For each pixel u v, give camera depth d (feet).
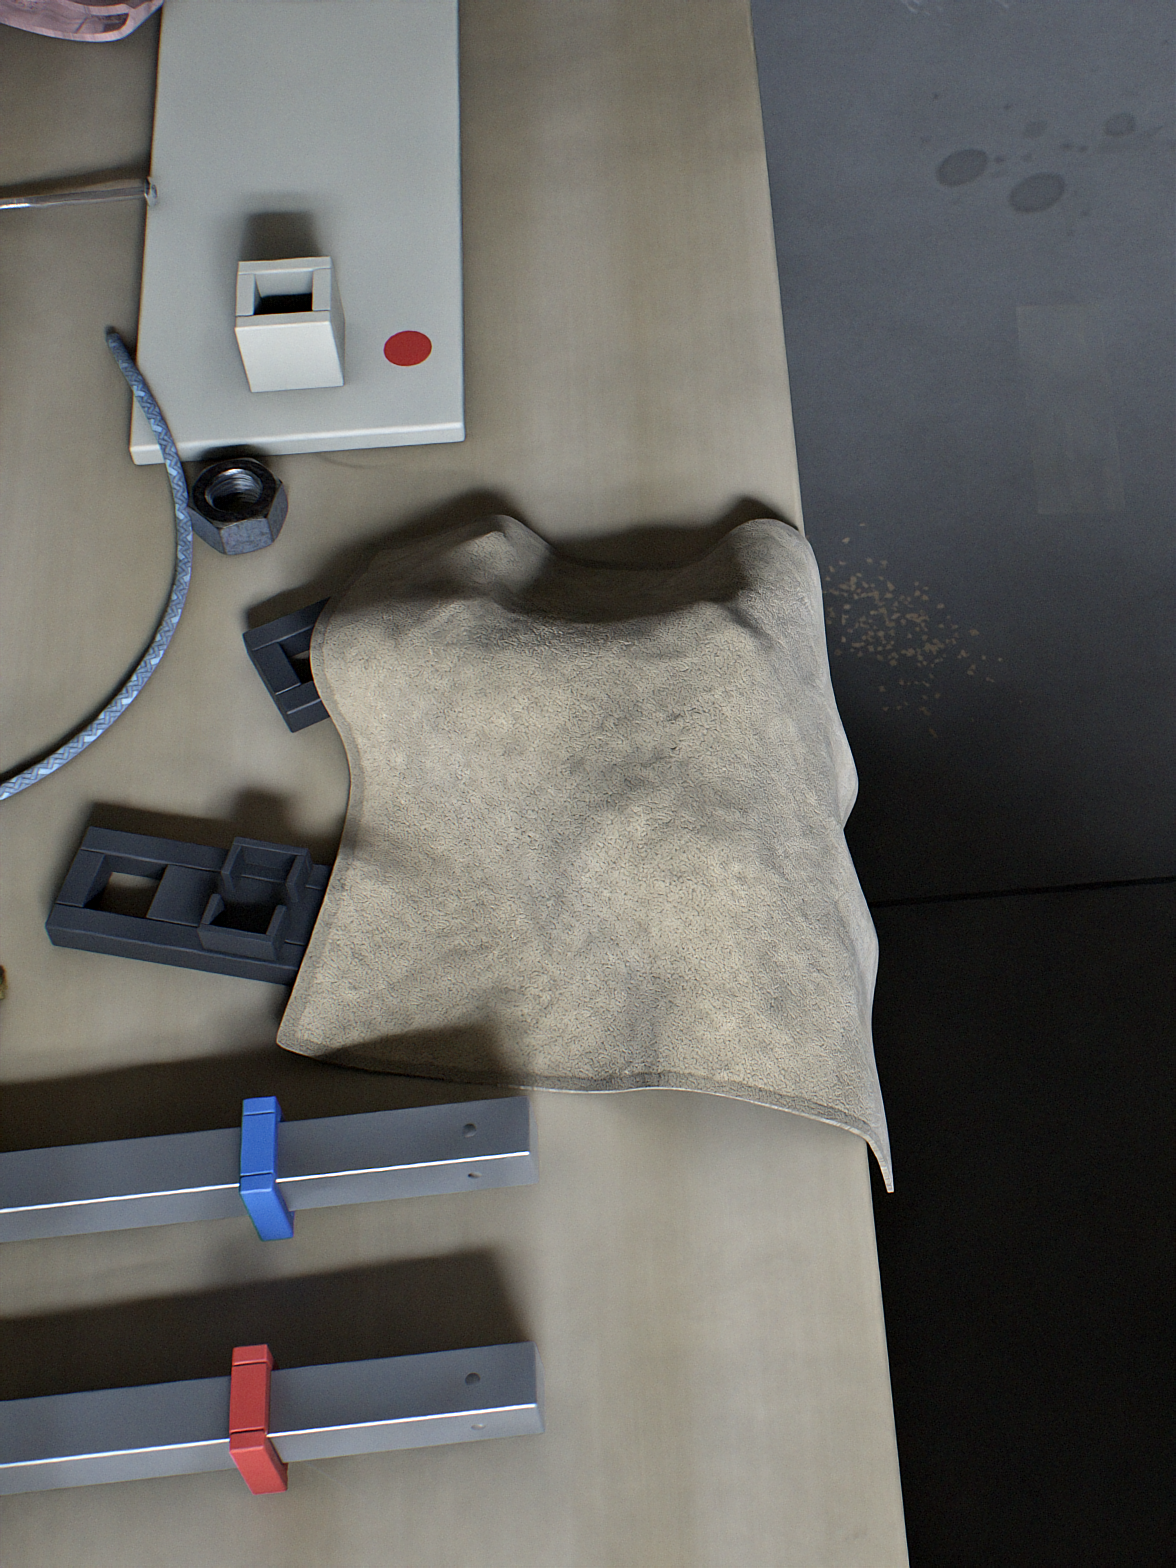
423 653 3.240
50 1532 2.807
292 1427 2.781
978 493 7.251
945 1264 6.031
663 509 3.566
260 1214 2.942
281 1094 3.088
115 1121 3.066
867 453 7.321
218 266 3.748
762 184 3.899
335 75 3.961
